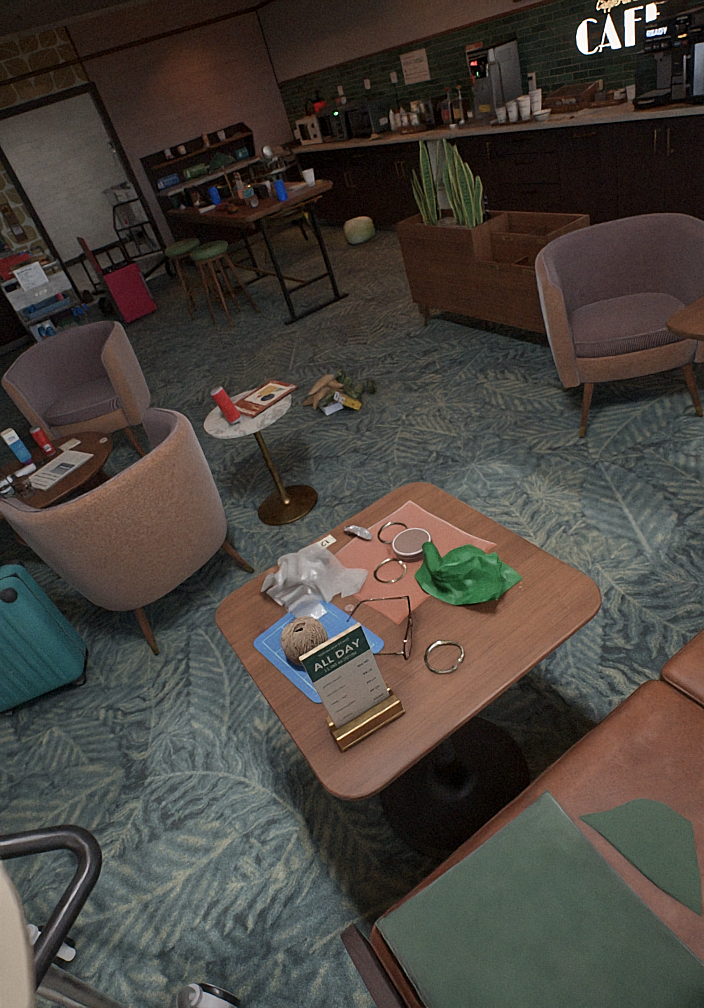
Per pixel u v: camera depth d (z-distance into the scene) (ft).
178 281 24.425
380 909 4.889
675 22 11.117
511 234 10.879
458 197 11.276
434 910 3.166
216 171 25.106
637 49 13.374
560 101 14.077
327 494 9.739
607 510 7.796
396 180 19.640
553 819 3.402
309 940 4.843
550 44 14.974
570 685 6.013
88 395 12.032
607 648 6.228
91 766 6.756
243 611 4.451
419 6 17.674
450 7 16.822
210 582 8.771
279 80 25.685
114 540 6.765
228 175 24.592
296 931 4.919
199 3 23.281
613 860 3.459
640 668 5.954
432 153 17.926
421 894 3.314
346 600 4.263
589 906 2.958
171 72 23.692
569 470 8.624
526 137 14.684
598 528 7.590
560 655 6.311
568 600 3.755
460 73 17.707
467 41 16.921
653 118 11.985
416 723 3.367
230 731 6.646
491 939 2.953
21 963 0.978
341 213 23.437
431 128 17.950
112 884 5.626
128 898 5.484
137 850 5.829
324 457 10.654
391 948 3.245
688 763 3.741
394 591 4.207
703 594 6.425
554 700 5.933
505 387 10.913
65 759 6.928
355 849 5.314
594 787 3.782
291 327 16.420
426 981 2.977
